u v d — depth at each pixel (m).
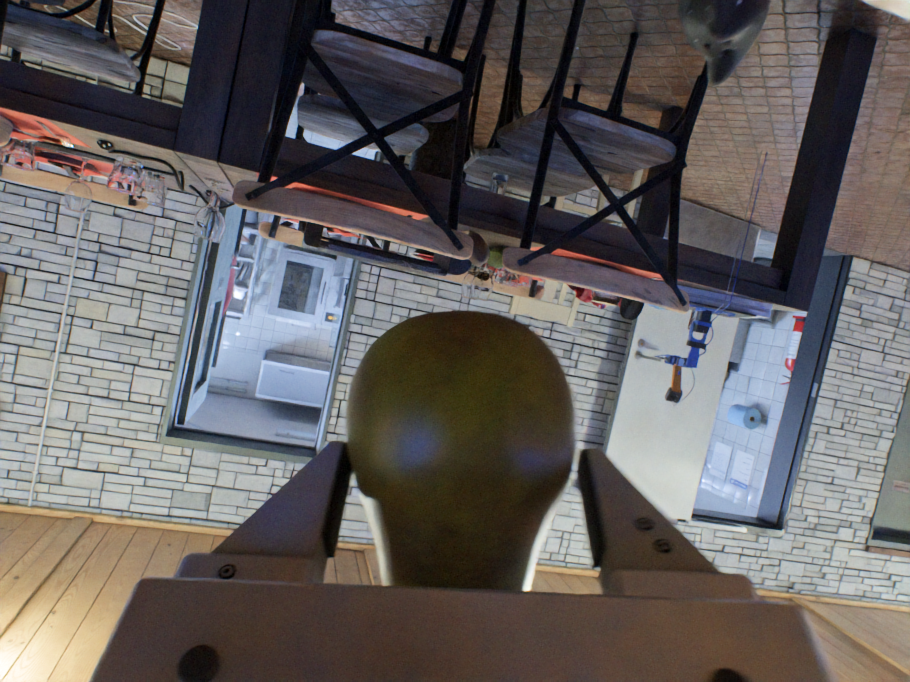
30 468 3.371
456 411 0.137
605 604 0.105
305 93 2.216
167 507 3.559
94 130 1.298
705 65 1.600
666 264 1.653
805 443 4.548
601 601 0.106
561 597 0.106
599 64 2.269
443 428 0.137
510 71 1.998
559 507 4.157
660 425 4.084
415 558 0.147
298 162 1.436
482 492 0.139
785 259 1.778
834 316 4.502
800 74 2.026
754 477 5.309
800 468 4.570
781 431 4.758
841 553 4.744
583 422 4.128
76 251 3.291
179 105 3.347
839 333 4.523
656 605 0.105
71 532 3.209
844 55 1.717
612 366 4.142
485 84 2.704
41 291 3.297
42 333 3.318
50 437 3.381
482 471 0.137
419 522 0.142
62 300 3.317
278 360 8.191
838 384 4.574
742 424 5.320
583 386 4.097
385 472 0.143
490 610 0.105
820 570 4.722
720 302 1.777
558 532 4.179
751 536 4.557
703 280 1.684
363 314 3.715
